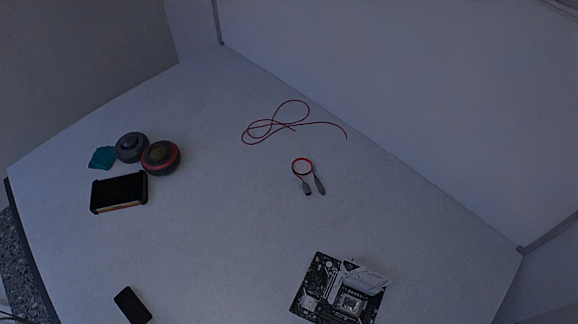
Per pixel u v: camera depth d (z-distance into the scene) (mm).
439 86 881
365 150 1228
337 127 1303
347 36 1036
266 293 889
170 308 852
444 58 816
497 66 709
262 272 929
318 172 1161
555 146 689
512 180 851
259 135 1273
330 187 1121
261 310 858
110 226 1010
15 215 1018
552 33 558
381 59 988
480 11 662
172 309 850
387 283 865
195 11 1852
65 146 1235
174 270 925
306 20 1132
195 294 882
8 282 1667
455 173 1019
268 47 1411
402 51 909
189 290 888
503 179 876
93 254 943
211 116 1341
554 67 594
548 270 953
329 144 1246
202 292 886
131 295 852
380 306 862
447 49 793
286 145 1241
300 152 1219
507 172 852
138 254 953
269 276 921
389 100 1065
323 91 1308
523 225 897
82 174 1144
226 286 900
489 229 1007
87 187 1107
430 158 1071
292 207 1070
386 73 1006
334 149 1230
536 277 1015
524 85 678
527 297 1101
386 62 980
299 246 982
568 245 841
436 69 856
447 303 857
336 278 906
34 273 886
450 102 883
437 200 1085
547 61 600
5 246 1824
